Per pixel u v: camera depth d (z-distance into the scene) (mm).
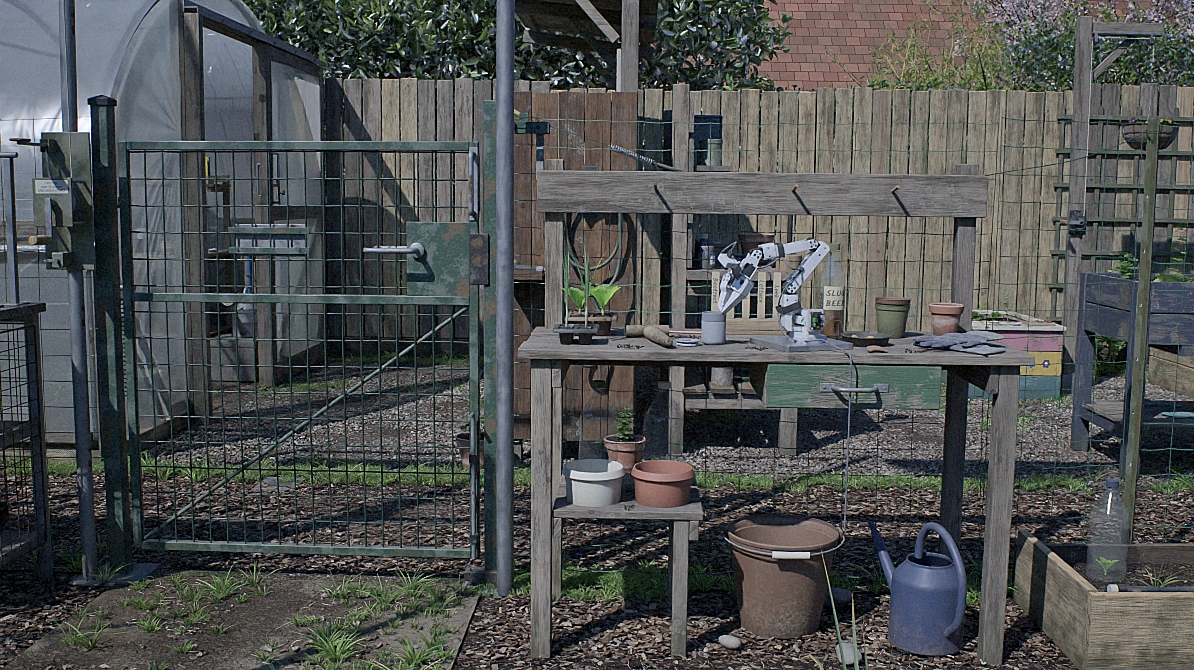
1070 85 8487
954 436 2977
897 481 4364
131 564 3216
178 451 4800
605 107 4463
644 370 7180
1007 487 2594
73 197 2940
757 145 7285
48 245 3001
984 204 2883
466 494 4131
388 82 7318
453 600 2994
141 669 2554
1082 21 6142
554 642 2780
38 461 3078
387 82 7318
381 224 7430
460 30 7991
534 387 2604
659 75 8146
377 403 5930
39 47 8259
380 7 7967
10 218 2949
